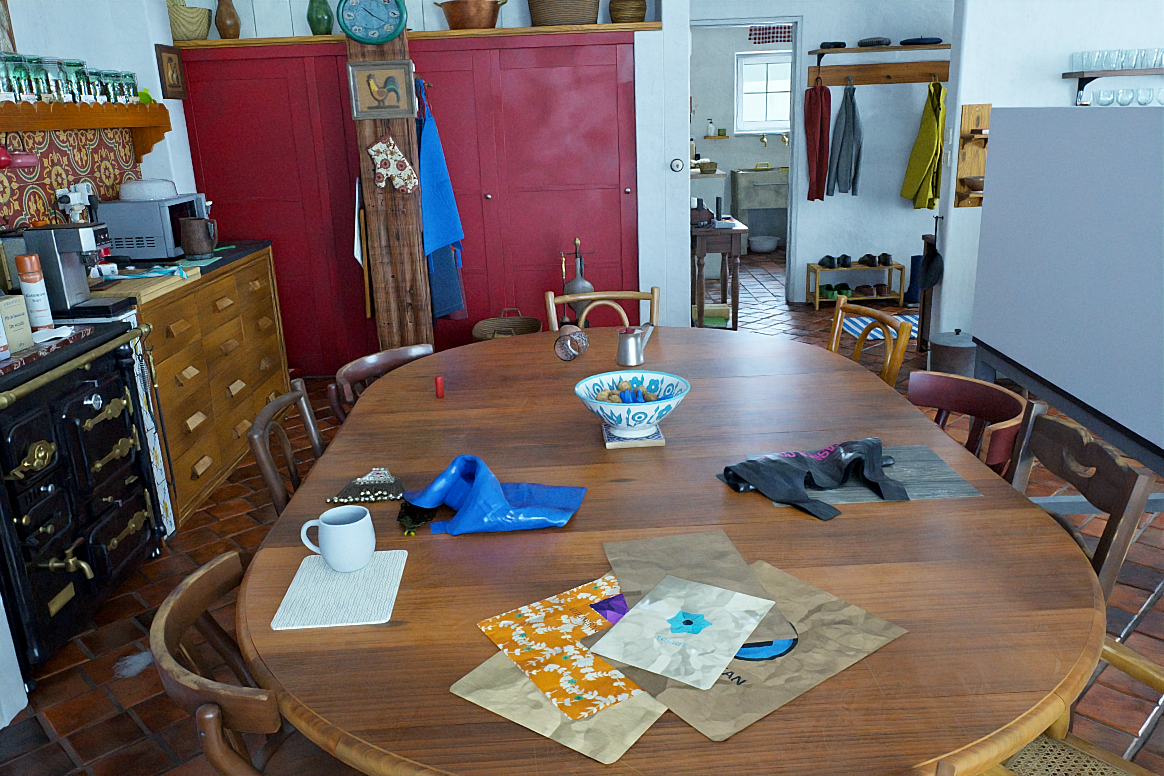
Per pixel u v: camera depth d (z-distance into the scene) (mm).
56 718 2372
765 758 1023
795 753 1029
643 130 5024
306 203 5130
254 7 5169
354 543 1445
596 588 1394
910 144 6607
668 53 4908
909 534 1532
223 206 5136
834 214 6750
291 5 5167
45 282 3003
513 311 5343
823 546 1503
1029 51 4400
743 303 6972
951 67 4521
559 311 5350
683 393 1939
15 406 2436
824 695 1127
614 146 5079
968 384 2249
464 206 5142
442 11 5182
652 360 2648
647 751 1041
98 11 4125
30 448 2441
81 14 3981
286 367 4765
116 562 2875
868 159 6636
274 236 5187
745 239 9161
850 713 1092
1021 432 1807
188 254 3943
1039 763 1435
